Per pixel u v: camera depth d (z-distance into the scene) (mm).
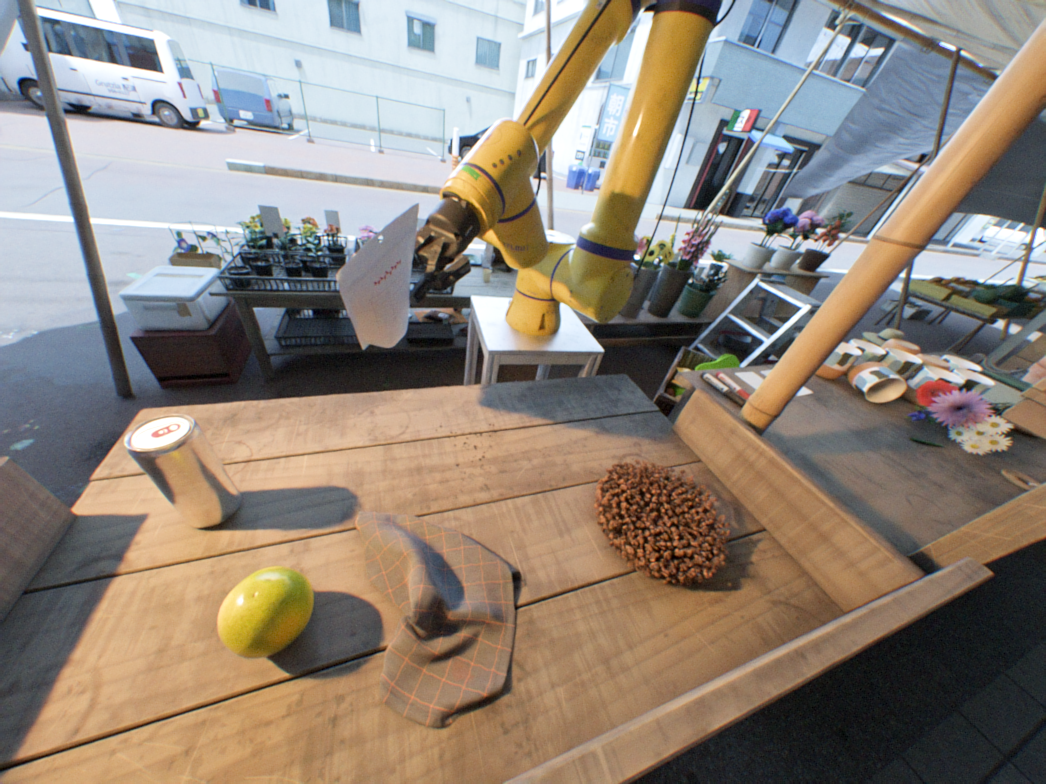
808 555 482
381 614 369
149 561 376
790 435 782
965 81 3912
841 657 257
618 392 780
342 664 333
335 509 456
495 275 2154
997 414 938
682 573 421
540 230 643
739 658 388
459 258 508
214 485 386
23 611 327
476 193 501
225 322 1705
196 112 8935
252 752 279
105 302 1483
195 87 9070
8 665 297
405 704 314
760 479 537
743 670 242
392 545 394
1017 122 351
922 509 654
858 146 4276
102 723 279
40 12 7219
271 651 299
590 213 8114
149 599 349
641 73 664
